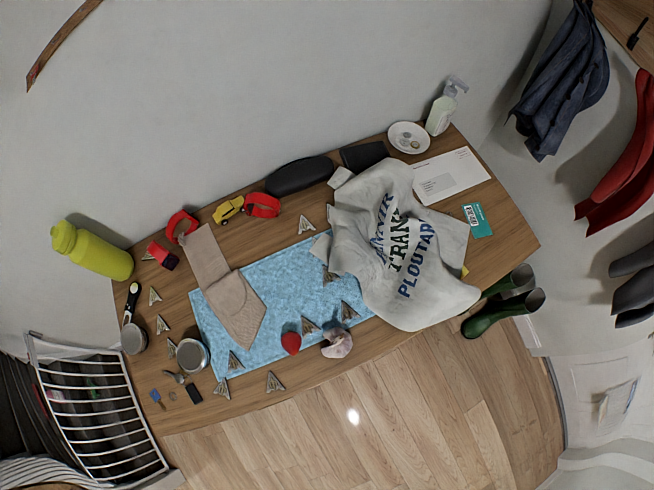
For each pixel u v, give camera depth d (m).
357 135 0.617
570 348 0.818
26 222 0.260
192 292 0.493
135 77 0.249
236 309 0.473
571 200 0.664
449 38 0.417
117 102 0.262
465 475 0.913
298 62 0.368
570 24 0.219
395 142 0.603
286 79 0.390
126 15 0.153
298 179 0.540
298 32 0.317
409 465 0.972
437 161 0.596
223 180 0.540
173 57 0.260
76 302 0.588
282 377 0.441
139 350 0.422
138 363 0.441
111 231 0.469
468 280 0.495
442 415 1.059
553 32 0.375
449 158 0.599
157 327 0.466
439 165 0.591
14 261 0.265
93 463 0.525
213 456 0.990
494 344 1.168
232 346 0.457
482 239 0.525
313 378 0.440
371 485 0.939
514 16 0.362
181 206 0.539
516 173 0.880
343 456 1.006
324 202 0.561
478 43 0.448
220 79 0.333
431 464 0.964
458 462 0.952
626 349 0.479
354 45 0.376
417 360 1.164
